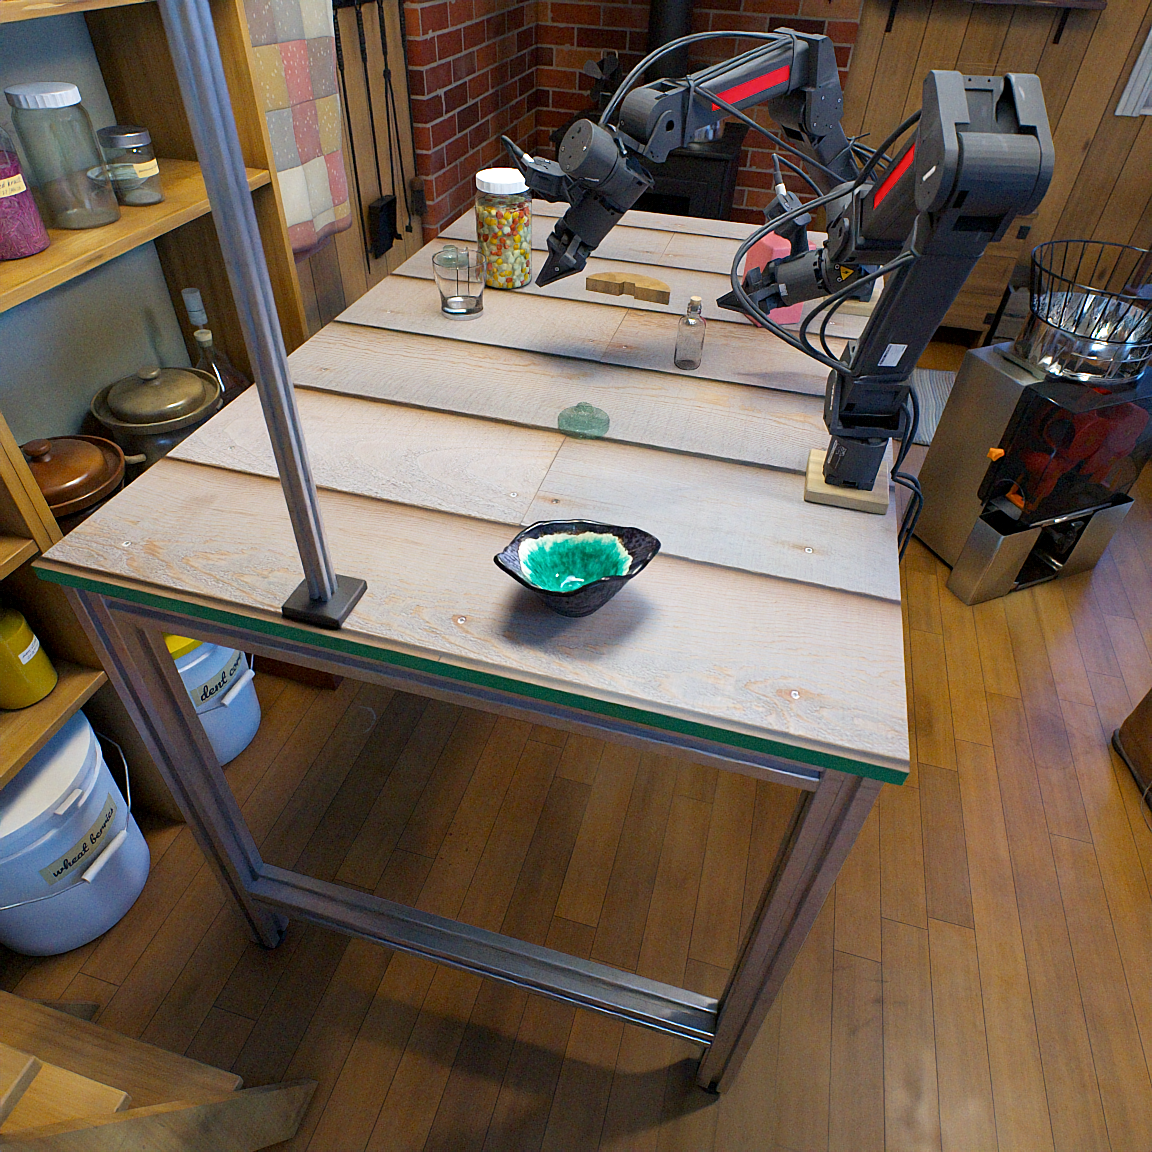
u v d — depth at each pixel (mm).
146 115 1406
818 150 1099
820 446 1009
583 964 1161
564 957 1167
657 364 1169
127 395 1413
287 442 637
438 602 773
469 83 2696
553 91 3340
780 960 909
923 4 2874
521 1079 1244
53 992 1320
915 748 1746
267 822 1567
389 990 1338
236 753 1674
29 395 1371
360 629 742
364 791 1626
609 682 701
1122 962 1407
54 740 1258
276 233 1482
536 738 1739
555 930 1422
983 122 654
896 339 777
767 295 985
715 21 3035
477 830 1567
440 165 2608
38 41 1260
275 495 897
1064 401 1783
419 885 1478
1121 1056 1293
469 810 1600
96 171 1300
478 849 1536
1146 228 3116
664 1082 1246
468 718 1775
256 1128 1046
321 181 1801
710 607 778
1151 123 2909
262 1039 1276
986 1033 1313
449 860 1517
